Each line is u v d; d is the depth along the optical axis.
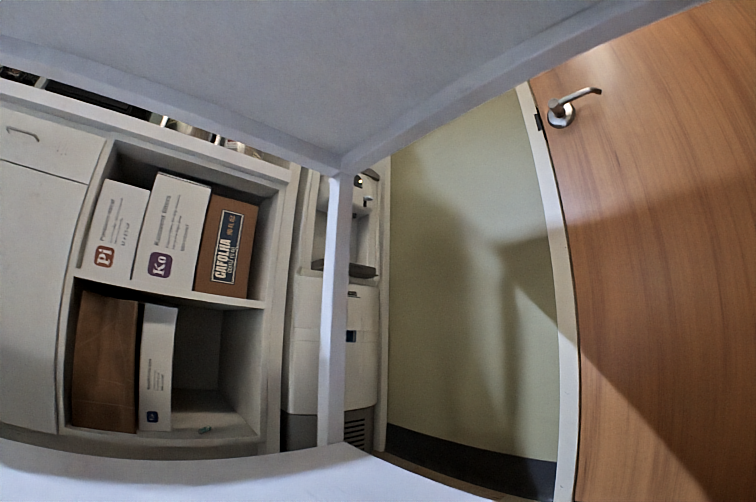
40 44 0.233
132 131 0.597
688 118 0.446
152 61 0.345
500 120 0.876
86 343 0.478
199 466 0.296
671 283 0.445
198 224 0.732
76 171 0.499
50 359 0.380
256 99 0.456
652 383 0.424
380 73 0.412
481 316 0.790
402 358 0.974
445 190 0.999
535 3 0.278
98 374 0.486
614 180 0.581
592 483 0.438
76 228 0.493
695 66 0.422
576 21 0.275
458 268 0.889
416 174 1.131
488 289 0.793
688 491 0.271
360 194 1.049
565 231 0.654
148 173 0.804
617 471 0.409
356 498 0.281
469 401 0.745
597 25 0.255
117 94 0.351
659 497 0.313
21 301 0.358
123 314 0.570
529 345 0.664
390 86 0.437
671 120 0.479
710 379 0.330
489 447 0.657
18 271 0.365
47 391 0.352
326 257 0.585
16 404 0.283
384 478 0.336
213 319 1.178
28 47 0.217
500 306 0.753
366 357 0.921
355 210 1.060
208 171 0.777
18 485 0.090
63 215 0.466
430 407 0.836
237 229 0.814
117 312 0.569
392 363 1.004
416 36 0.347
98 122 0.539
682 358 0.390
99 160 0.550
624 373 0.477
